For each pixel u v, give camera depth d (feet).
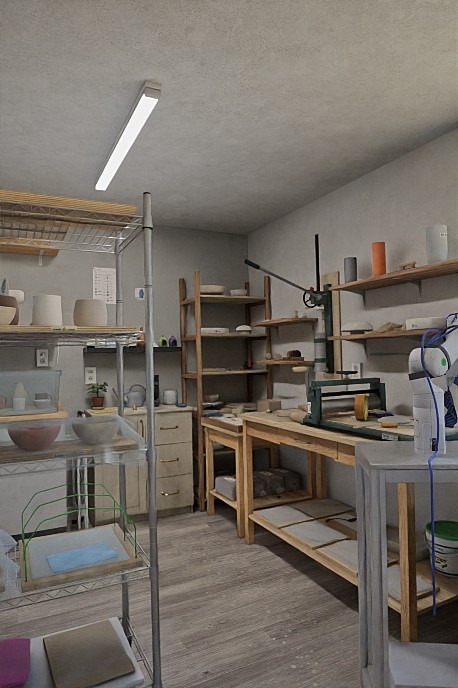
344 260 9.438
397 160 8.826
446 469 4.167
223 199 11.009
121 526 5.942
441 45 5.516
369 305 9.563
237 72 6.017
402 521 5.892
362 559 5.166
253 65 5.874
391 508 9.026
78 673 4.696
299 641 6.340
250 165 9.052
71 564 4.652
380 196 9.246
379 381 8.602
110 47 5.442
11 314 4.477
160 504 11.364
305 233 11.586
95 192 10.302
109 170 8.646
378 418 7.749
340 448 7.040
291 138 7.939
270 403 11.645
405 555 5.843
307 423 8.016
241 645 6.286
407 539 5.815
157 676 4.668
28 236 5.502
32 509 9.861
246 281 14.271
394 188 8.906
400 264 8.208
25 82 6.078
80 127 7.354
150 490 4.733
